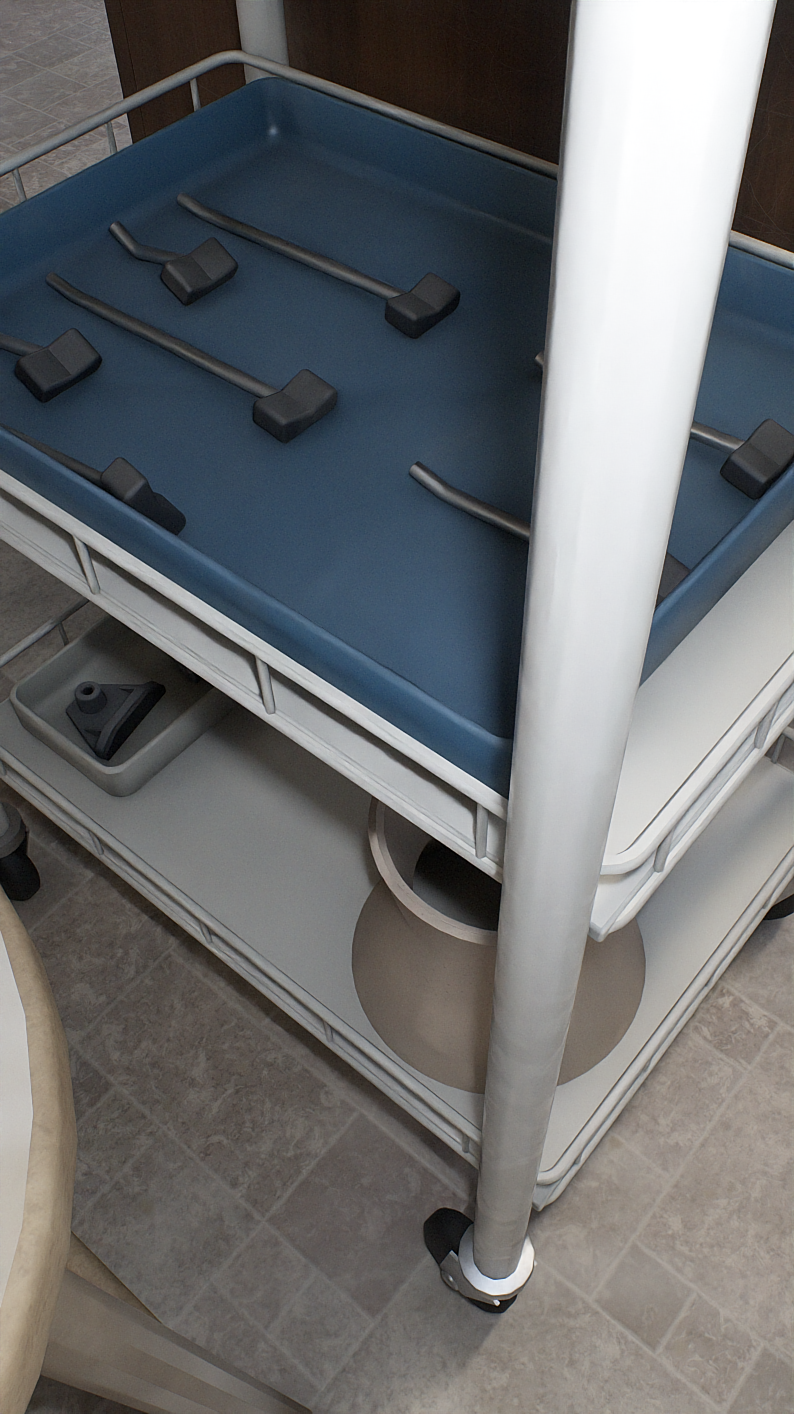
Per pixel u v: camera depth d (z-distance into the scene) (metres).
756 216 0.556
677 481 0.202
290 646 0.387
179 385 0.500
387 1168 0.736
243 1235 0.713
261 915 0.655
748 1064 0.770
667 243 0.160
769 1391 0.655
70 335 0.495
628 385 0.178
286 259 0.557
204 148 0.597
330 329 0.522
